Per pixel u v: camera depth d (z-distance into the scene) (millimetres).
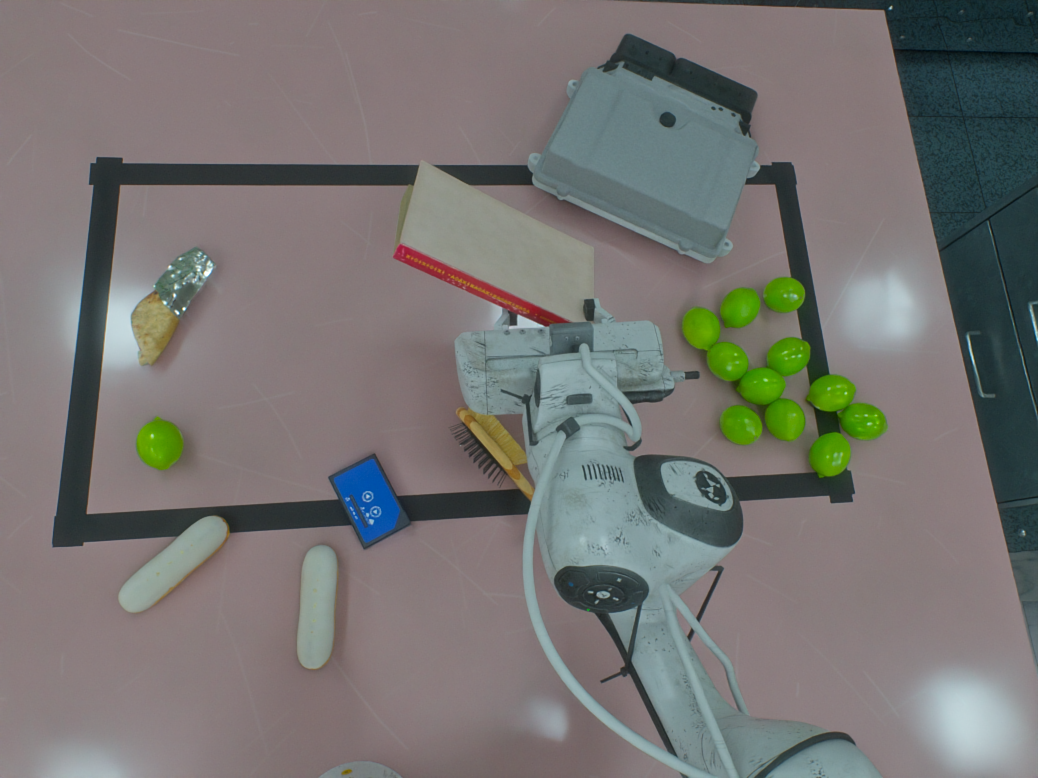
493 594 919
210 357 952
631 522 565
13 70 1022
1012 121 2363
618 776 882
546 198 1075
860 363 1069
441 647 895
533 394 640
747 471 1004
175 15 1076
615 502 569
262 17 1094
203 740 837
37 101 1014
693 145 1029
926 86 2357
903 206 1150
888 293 1106
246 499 912
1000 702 964
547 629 916
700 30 1190
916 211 1151
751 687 929
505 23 1146
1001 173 2303
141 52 1054
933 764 933
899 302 1104
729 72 1176
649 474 595
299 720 855
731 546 607
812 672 944
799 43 1209
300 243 1009
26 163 989
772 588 966
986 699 963
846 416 1008
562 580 559
